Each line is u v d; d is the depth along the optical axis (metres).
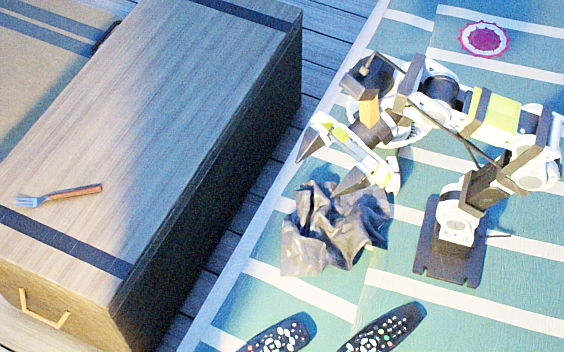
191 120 1.682
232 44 1.824
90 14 2.539
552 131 1.015
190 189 1.610
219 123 1.675
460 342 1.241
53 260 1.472
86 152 1.632
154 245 1.531
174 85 1.746
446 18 1.707
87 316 1.549
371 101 0.991
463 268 1.313
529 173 1.047
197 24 1.869
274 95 1.947
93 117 1.692
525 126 1.012
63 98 1.728
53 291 1.505
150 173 1.595
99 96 1.730
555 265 1.323
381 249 1.349
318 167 1.463
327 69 2.375
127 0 2.598
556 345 1.235
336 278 1.318
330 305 1.287
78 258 1.472
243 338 1.253
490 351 1.231
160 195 1.561
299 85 2.148
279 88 1.967
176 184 1.577
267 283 1.314
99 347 1.776
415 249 1.348
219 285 1.326
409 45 1.660
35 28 2.502
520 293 1.293
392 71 1.019
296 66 2.043
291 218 1.392
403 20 1.709
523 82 1.587
